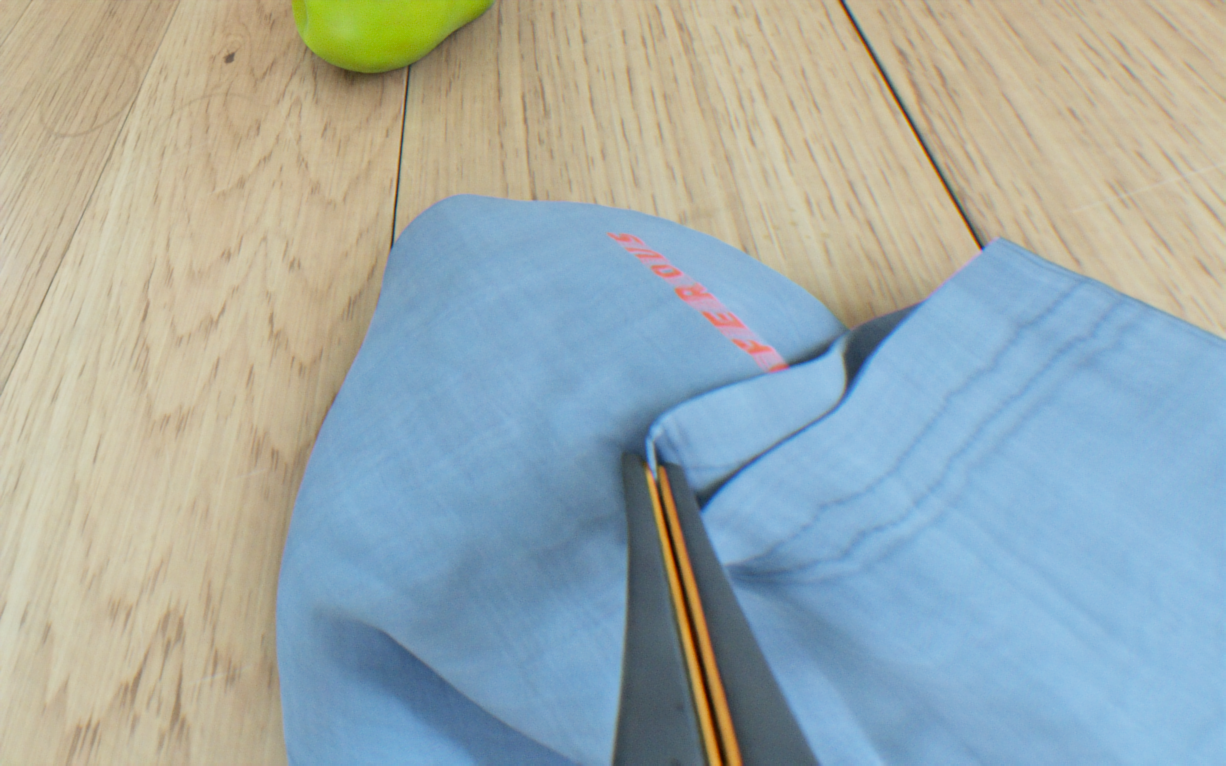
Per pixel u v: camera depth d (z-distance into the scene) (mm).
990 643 108
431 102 297
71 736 187
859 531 122
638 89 258
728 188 218
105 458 242
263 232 284
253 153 320
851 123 216
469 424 164
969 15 225
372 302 241
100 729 185
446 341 181
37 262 329
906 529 121
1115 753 100
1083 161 184
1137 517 124
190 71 390
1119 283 164
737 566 129
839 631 116
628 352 153
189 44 410
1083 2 213
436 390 174
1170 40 195
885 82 224
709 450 135
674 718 91
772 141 223
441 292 193
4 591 223
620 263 169
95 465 241
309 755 155
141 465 234
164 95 384
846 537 123
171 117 366
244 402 235
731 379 140
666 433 139
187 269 287
